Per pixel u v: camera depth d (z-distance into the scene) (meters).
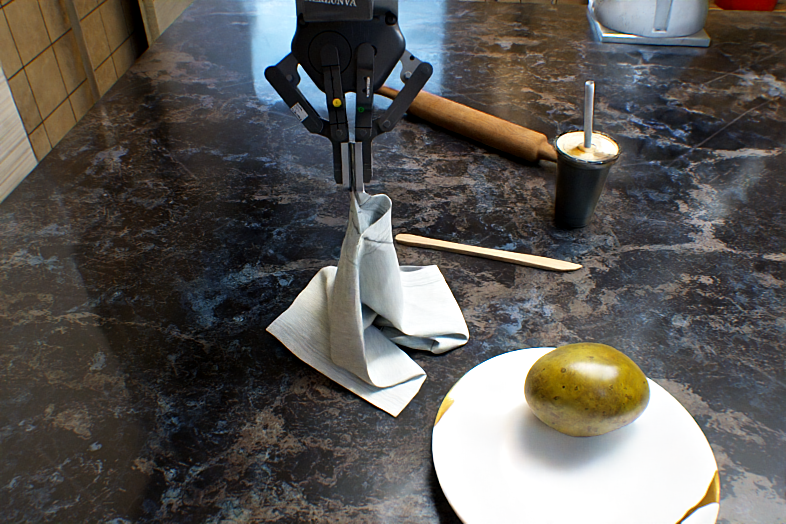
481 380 0.574
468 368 0.611
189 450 0.544
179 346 0.632
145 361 0.617
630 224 0.780
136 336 0.642
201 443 0.549
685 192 0.831
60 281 0.702
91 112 0.990
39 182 0.846
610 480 0.516
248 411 0.574
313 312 0.650
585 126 0.713
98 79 2.121
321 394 0.588
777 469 0.532
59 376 0.603
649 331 0.648
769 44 1.191
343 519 0.498
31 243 0.751
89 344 0.634
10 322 0.656
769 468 0.532
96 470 0.530
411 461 0.537
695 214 0.796
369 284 0.589
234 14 1.301
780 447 0.547
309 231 0.769
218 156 0.895
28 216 0.791
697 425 0.533
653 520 0.485
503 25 1.259
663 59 1.140
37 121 1.817
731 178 0.856
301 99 0.506
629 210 0.802
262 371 0.608
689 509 0.485
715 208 0.805
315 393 0.589
